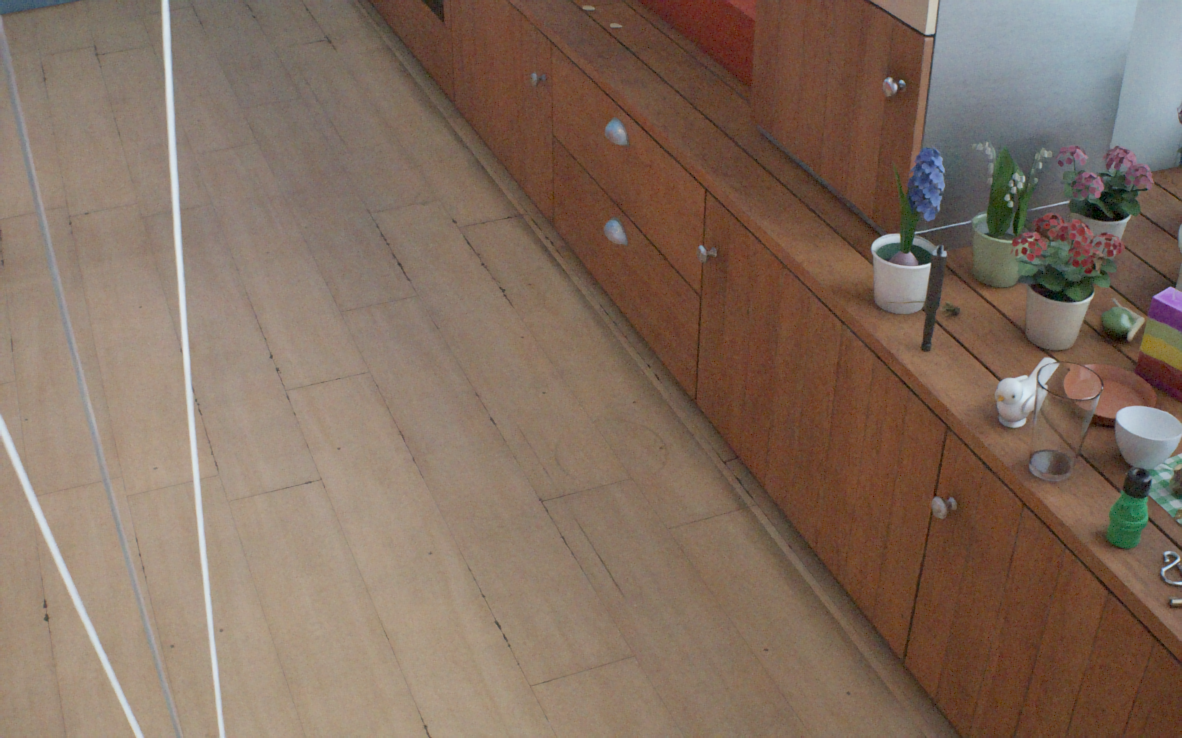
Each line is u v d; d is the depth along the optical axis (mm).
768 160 2737
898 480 2259
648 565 2695
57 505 2826
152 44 4876
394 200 3889
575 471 2927
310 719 2372
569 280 3541
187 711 2381
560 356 3268
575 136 3302
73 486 2876
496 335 3339
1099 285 2144
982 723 2161
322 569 2681
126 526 2776
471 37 3901
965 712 2203
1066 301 2195
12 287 3529
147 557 2702
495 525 2789
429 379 3193
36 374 3209
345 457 2962
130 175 4036
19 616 2560
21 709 2372
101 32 4988
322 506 2833
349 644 2520
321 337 3333
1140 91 2599
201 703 2397
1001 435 2022
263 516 2806
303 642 2522
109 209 3866
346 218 3807
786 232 2505
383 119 4323
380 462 2949
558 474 2919
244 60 4732
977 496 2052
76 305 3455
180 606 2592
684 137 2818
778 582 2654
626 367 3232
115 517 826
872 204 2463
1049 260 2170
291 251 3664
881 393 2253
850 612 2586
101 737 2326
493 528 2781
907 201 2193
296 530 2772
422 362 3248
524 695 2424
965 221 2434
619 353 3278
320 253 3655
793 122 2661
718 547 2736
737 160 2736
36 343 3316
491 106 3863
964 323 2265
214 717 2371
